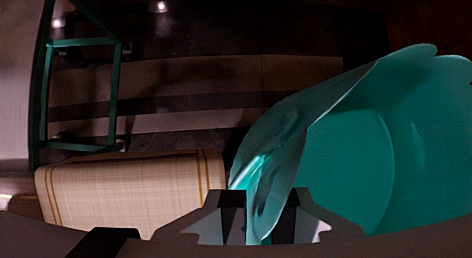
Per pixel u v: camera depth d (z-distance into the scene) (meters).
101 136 0.994
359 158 0.214
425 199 0.183
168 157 0.336
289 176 0.078
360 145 0.213
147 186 0.287
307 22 1.066
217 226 0.088
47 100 0.777
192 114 1.034
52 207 0.275
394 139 0.214
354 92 0.197
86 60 0.963
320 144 0.206
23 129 0.312
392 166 0.223
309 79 1.083
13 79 0.303
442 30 0.679
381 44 1.061
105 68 0.977
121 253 0.051
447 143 0.152
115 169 0.285
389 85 0.160
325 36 1.080
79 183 0.276
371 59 1.117
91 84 0.974
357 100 0.210
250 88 1.055
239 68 1.044
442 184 0.165
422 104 0.155
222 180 0.296
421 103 0.155
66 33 0.939
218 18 1.019
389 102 0.185
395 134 0.209
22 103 0.309
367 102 0.209
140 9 0.940
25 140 0.313
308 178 0.207
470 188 0.135
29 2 0.296
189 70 1.021
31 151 0.325
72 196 0.277
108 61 0.976
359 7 0.959
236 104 1.053
